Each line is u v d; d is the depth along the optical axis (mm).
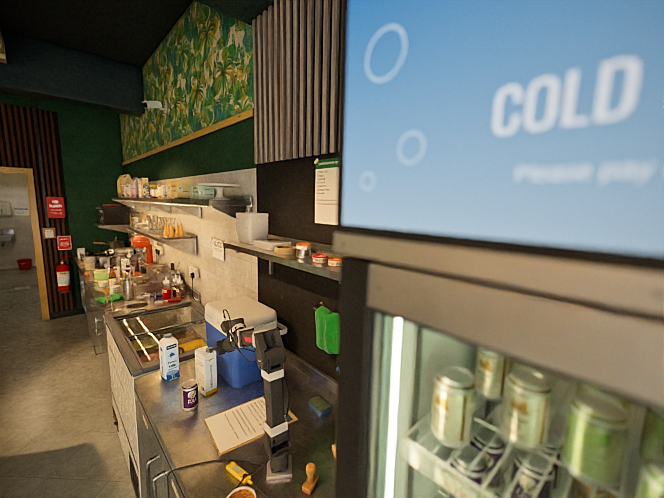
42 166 4294
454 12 280
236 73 1974
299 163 1568
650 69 195
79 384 3009
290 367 1694
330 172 1402
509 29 249
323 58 1346
